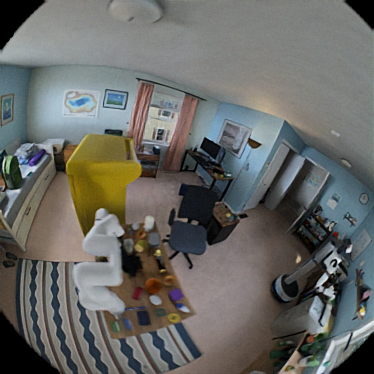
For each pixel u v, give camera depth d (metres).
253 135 2.675
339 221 2.216
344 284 0.842
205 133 3.956
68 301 0.626
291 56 0.437
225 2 0.228
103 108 2.267
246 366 0.454
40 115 1.423
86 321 0.565
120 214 1.335
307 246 2.803
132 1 0.200
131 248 0.901
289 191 4.803
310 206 3.051
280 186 3.659
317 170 3.771
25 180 0.951
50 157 1.723
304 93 0.766
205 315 1.113
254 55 0.638
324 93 0.554
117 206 1.258
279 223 3.453
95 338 0.450
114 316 0.463
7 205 0.518
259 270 1.897
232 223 1.948
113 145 1.245
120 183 1.121
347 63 0.171
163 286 0.785
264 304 1.318
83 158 0.849
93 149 1.024
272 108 1.810
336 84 0.369
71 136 2.166
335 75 0.313
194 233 1.712
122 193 1.208
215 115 3.717
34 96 1.085
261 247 2.420
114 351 0.419
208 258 1.909
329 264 0.928
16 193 0.720
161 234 2.033
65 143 2.150
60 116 1.773
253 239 2.578
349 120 0.559
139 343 0.616
